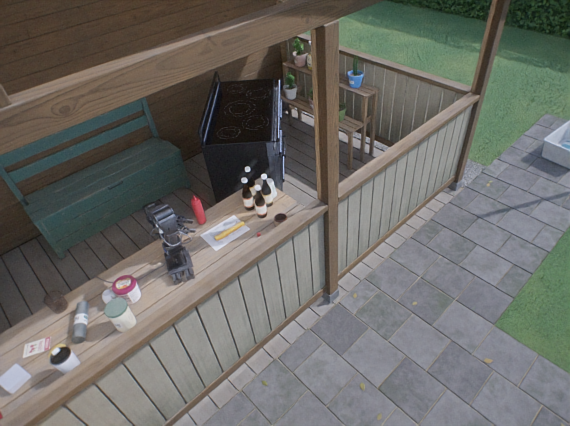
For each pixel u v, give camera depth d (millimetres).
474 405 2393
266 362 2657
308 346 2726
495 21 2784
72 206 3279
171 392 2138
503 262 3155
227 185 3258
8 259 3460
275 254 2245
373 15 7467
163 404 2138
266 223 2380
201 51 1317
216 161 3094
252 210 2470
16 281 3276
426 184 3306
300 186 3969
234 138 3047
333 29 1679
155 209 1834
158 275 2136
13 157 3179
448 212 3595
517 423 2309
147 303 2009
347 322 2843
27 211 3209
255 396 2499
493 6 2745
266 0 4182
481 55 2973
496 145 4288
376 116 4088
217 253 2227
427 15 7317
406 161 2840
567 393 2415
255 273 2172
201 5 3720
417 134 2785
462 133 3340
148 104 3806
